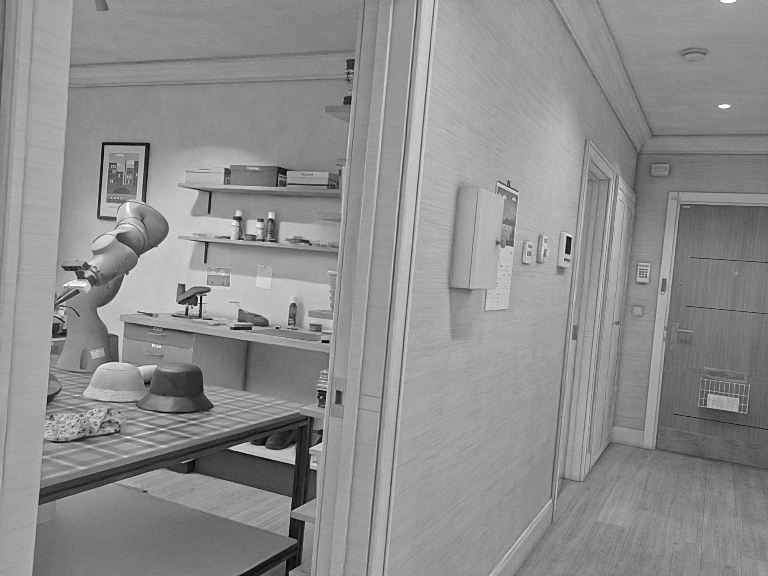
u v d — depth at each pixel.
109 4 3.792
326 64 4.347
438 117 1.909
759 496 4.841
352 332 1.766
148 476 4.110
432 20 1.758
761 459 5.583
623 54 3.857
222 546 2.669
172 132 4.931
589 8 3.173
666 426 5.879
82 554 2.512
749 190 5.622
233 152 4.704
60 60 0.813
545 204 3.139
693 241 5.795
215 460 4.185
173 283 4.924
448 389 2.198
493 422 2.707
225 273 4.728
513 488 3.102
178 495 3.839
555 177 3.266
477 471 2.572
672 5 3.148
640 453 5.743
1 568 0.810
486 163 2.324
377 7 1.753
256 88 4.625
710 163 5.742
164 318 4.323
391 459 1.792
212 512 3.633
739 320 5.650
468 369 2.363
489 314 2.523
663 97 4.655
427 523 2.140
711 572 3.454
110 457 1.931
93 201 5.256
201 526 2.843
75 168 5.336
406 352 1.798
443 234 2.029
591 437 5.040
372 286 1.756
